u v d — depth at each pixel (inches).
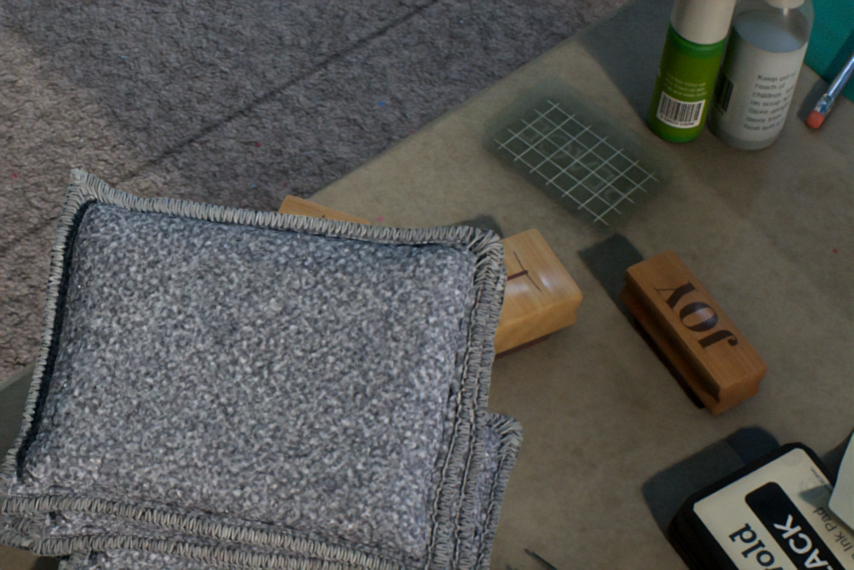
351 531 22.50
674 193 33.35
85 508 23.68
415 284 23.05
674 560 28.70
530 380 31.01
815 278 31.97
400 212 33.40
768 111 33.04
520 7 78.18
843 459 29.29
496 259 23.22
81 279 24.29
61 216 24.97
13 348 68.55
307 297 23.34
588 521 29.25
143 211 24.70
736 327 30.23
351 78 76.05
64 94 76.26
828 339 31.14
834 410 30.23
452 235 23.51
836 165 33.57
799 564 27.57
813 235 32.57
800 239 32.53
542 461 30.01
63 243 24.85
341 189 33.80
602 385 30.85
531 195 33.49
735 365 29.74
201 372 23.37
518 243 31.55
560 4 78.20
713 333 30.15
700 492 28.52
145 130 74.82
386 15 78.21
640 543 28.94
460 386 22.97
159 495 23.25
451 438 22.80
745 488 28.49
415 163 34.09
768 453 28.93
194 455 23.07
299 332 23.22
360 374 22.87
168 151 74.07
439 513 22.51
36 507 23.85
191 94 75.91
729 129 33.67
